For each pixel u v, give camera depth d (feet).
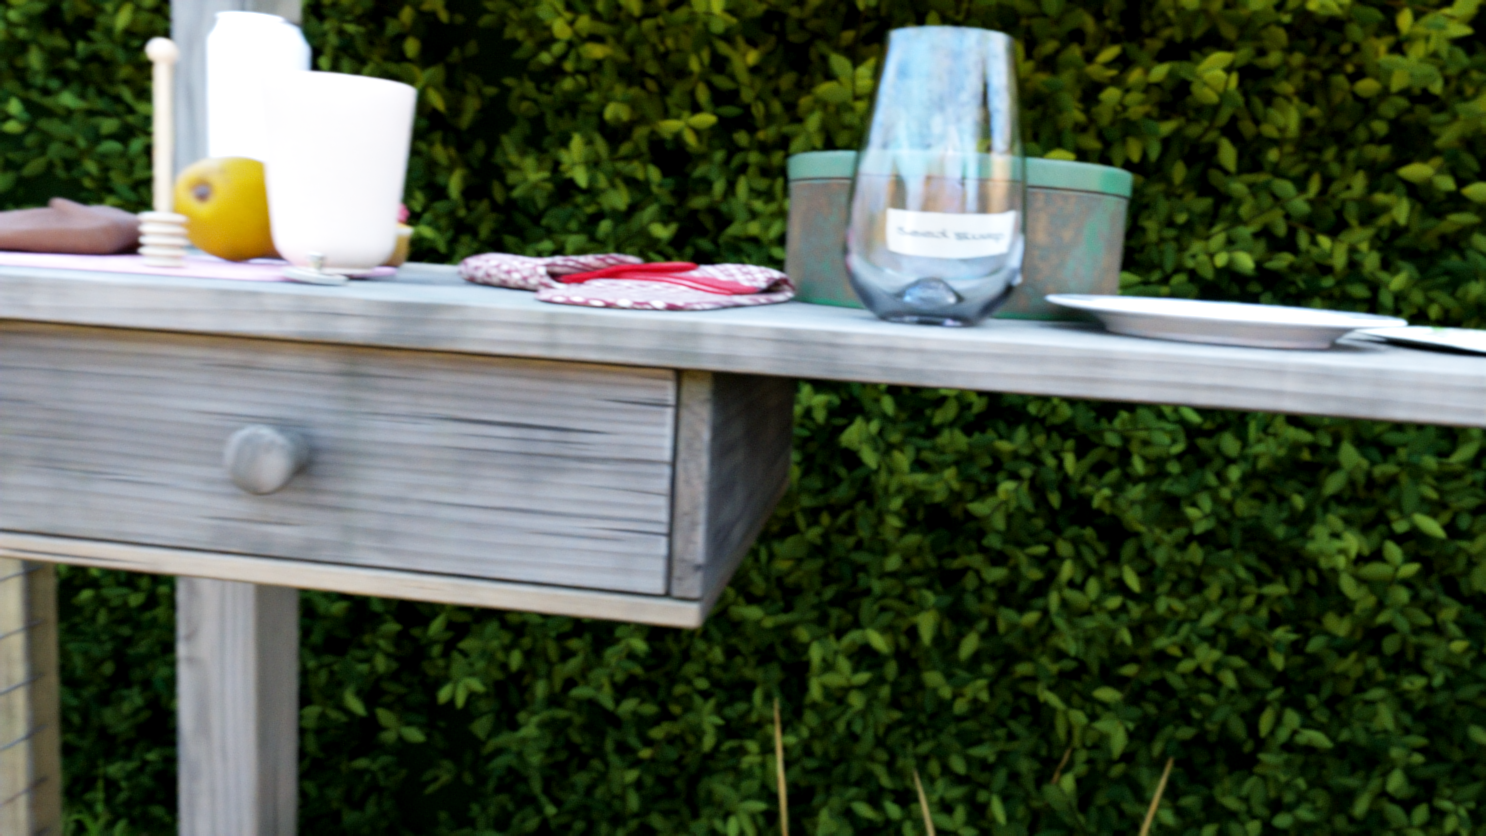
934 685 4.356
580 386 1.872
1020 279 2.156
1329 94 4.185
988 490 4.637
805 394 4.207
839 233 2.239
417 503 1.937
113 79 4.729
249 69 2.744
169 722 5.232
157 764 4.978
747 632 4.508
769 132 4.246
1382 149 4.022
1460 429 4.059
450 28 4.691
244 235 2.280
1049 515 4.597
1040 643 4.561
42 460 2.024
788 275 2.414
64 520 2.033
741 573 4.592
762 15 4.327
